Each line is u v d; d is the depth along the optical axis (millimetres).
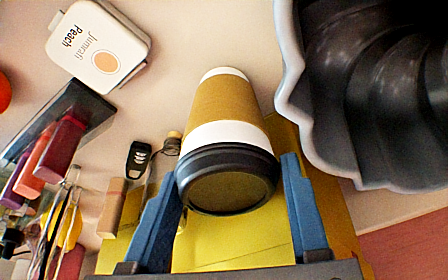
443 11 123
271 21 182
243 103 168
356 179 160
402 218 252
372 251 266
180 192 145
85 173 315
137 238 130
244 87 186
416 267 232
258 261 172
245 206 167
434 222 244
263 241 182
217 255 200
